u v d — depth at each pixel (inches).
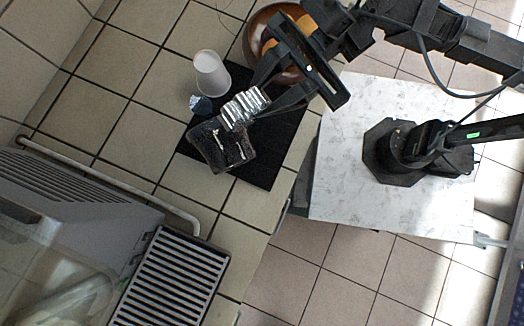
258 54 23.80
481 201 59.26
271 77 14.56
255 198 22.18
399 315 54.15
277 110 13.88
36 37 20.55
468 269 56.43
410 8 12.27
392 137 26.84
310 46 12.66
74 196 13.92
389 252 56.36
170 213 21.66
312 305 53.78
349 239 56.49
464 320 54.53
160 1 25.17
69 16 22.31
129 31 24.46
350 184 29.04
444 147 22.51
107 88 23.37
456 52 12.98
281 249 55.50
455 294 55.38
